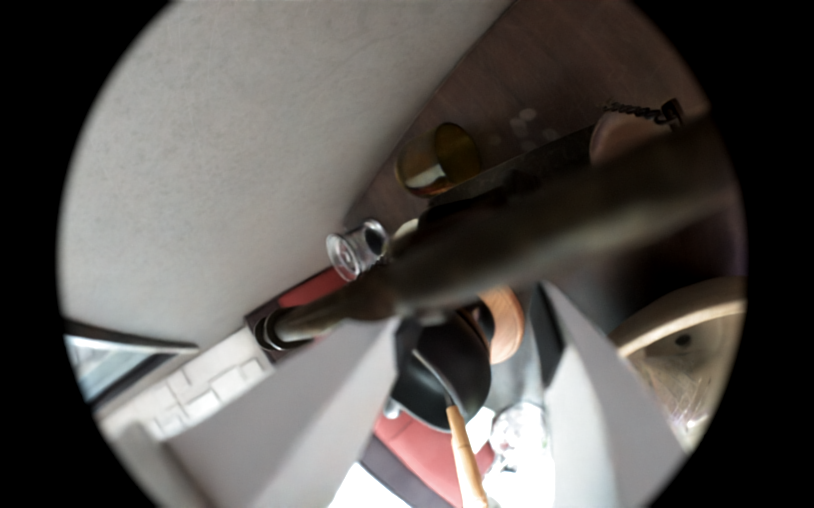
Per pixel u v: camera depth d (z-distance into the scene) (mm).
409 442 847
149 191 119
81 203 59
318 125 214
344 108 213
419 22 142
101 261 107
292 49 114
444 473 850
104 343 146
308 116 192
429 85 249
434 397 377
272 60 113
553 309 51
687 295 83
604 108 87
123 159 78
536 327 59
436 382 392
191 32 53
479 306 354
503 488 907
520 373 376
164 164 115
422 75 223
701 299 69
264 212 296
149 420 508
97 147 51
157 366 487
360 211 495
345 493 826
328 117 211
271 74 123
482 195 107
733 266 78
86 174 53
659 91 92
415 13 130
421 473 815
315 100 178
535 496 342
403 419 877
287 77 135
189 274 272
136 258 154
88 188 60
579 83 149
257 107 143
